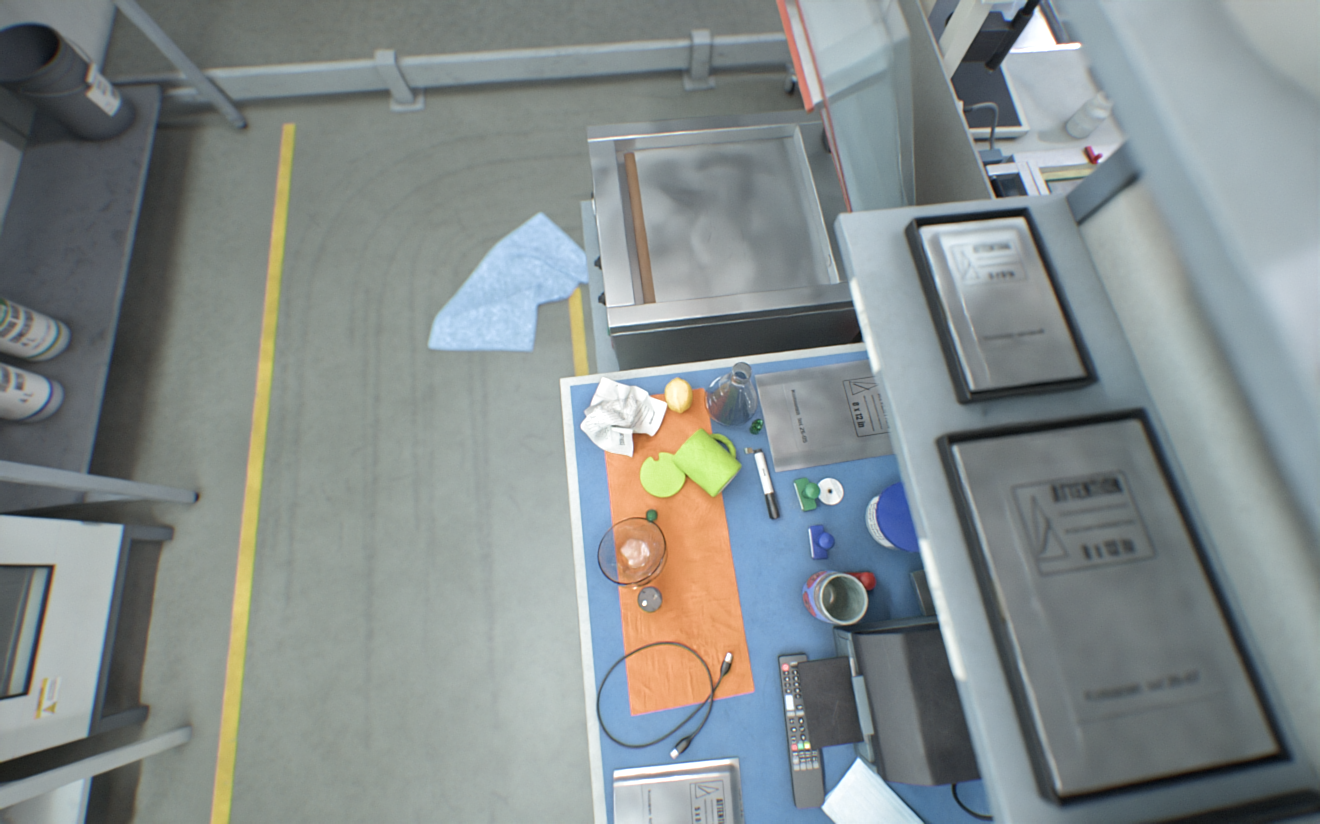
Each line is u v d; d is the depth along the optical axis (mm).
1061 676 439
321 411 1865
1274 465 454
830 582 882
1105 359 554
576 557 891
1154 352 547
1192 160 225
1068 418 508
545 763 1570
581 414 966
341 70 2123
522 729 1594
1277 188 222
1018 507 481
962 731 700
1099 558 470
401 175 2183
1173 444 540
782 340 1179
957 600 473
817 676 790
